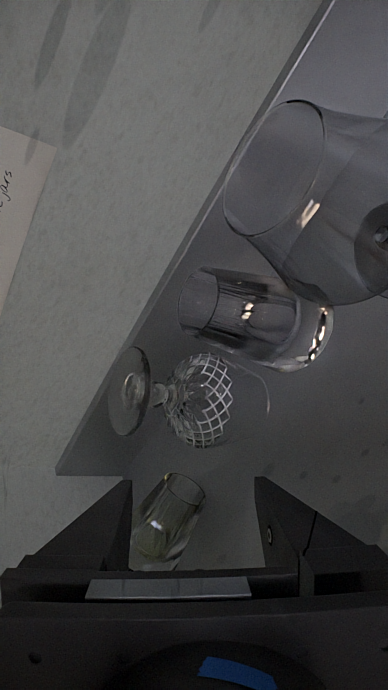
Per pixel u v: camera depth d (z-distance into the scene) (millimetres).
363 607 85
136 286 384
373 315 300
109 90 263
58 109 262
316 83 283
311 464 323
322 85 285
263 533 172
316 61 272
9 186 286
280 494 171
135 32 243
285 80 276
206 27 252
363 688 85
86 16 230
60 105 260
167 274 372
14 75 240
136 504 544
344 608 85
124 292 385
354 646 85
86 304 381
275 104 286
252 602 90
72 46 239
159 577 101
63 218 317
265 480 188
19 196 293
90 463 544
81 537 136
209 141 308
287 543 133
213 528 407
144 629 84
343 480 296
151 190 323
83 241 336
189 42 256
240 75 280
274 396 371
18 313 365
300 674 80
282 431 355
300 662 85
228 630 85
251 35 263
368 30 265
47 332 390
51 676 84
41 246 327
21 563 114
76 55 243
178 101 281
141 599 92
